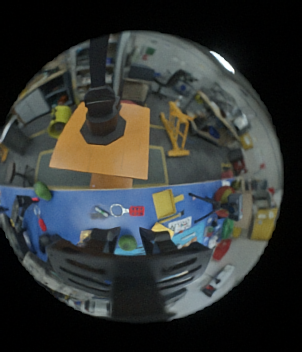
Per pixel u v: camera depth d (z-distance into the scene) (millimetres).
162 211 348
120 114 352
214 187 475
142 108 395
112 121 259
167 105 1719
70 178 922
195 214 390
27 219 156
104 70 89
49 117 925
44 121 879
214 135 1578
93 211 286
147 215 331
